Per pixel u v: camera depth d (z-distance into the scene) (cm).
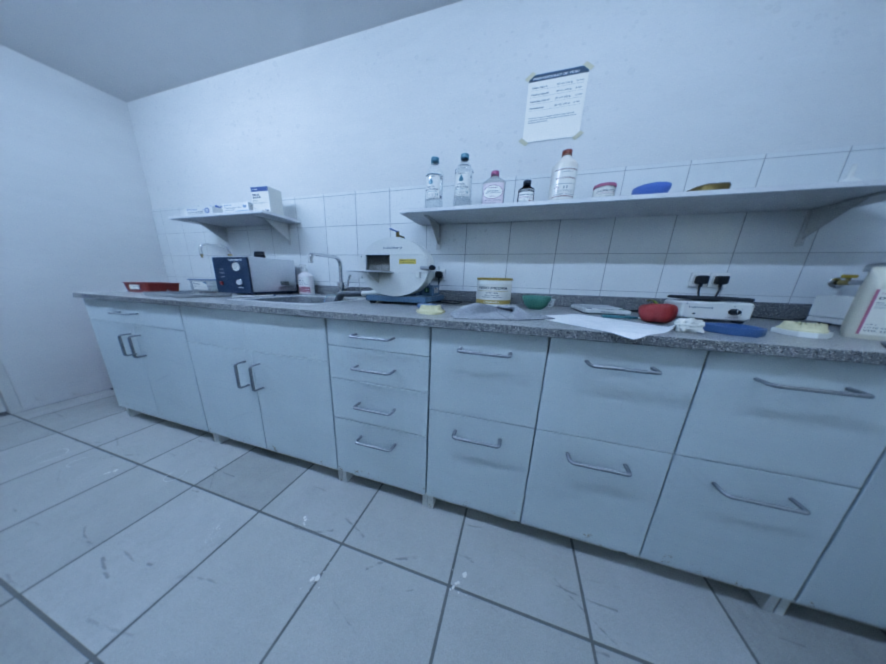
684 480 54.9
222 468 96.9
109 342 114.3
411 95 105.7
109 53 119.6
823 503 48.4
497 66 94.6
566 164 82.2
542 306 88.3
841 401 44.1
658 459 55.5
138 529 73.0
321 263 138.3
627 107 86.5
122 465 97.0
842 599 51.3
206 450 106.5
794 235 81.3
